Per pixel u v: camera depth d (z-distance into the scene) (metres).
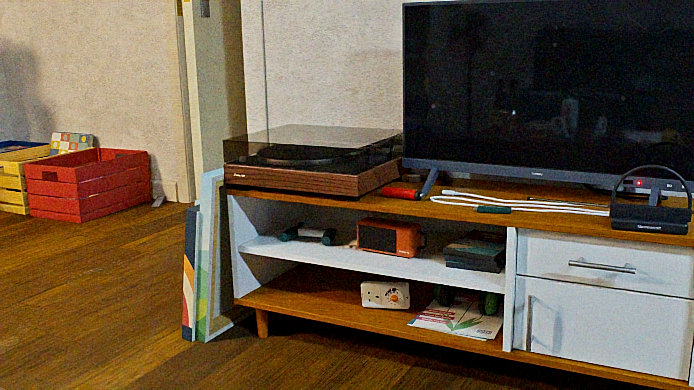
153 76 3.544
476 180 1.904
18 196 3.431
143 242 2.932
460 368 1.781
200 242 1.885
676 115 1.474
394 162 1.840
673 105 1.473
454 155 1.761
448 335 1.684
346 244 1.906
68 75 3.849
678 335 1.413
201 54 2.256
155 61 3.516
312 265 2.214
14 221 3.317
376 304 1.844
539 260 1.523
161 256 2.742
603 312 1.479
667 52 1.457
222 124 2.389
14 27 3.985
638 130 1.521
